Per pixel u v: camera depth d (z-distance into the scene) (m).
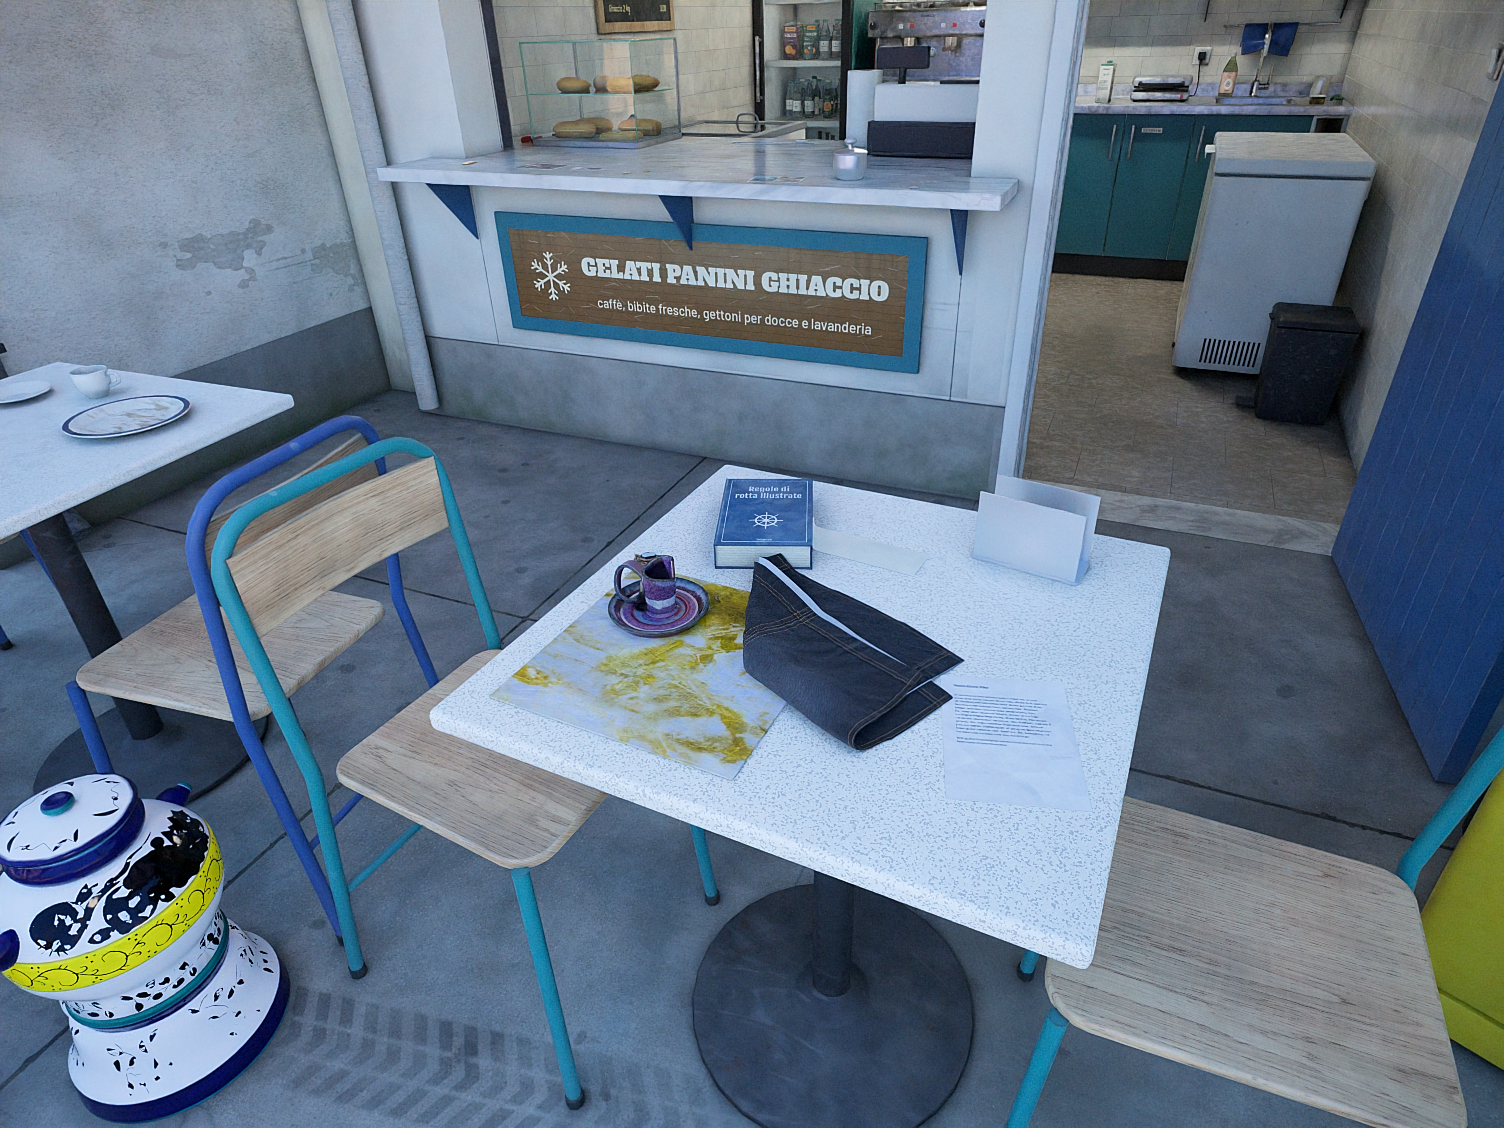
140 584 2.570
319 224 3.433
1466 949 1.285
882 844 0.763
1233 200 3.441
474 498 2.989
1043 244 2.450
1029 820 0.782
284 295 3.350
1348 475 2.979
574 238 2.990
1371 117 3.921
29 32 2.482
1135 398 3.613
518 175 2.700
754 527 1.170
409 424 3.561
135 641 1.540
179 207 2.938
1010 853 0.752
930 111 2.737
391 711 2.066
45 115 2.550
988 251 2.525
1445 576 1.867
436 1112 1.302
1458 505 1.855
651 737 0.881
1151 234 5.042
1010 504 1.098
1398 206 3.148
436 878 1.658
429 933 1.558
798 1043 1.345
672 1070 1.345
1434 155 2.834
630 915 1.579
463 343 3.420
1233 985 0.953
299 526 1.195
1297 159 3.312
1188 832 1.130
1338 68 4.849
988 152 2.404
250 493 3.061
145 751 1.907
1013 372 2.647
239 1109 1.313
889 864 0.745
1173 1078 1.319
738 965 1.465
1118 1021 0.922
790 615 1.037
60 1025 1.432
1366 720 1.965
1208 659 2.160
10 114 2.475
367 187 3.444
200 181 2.986
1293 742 1.911
